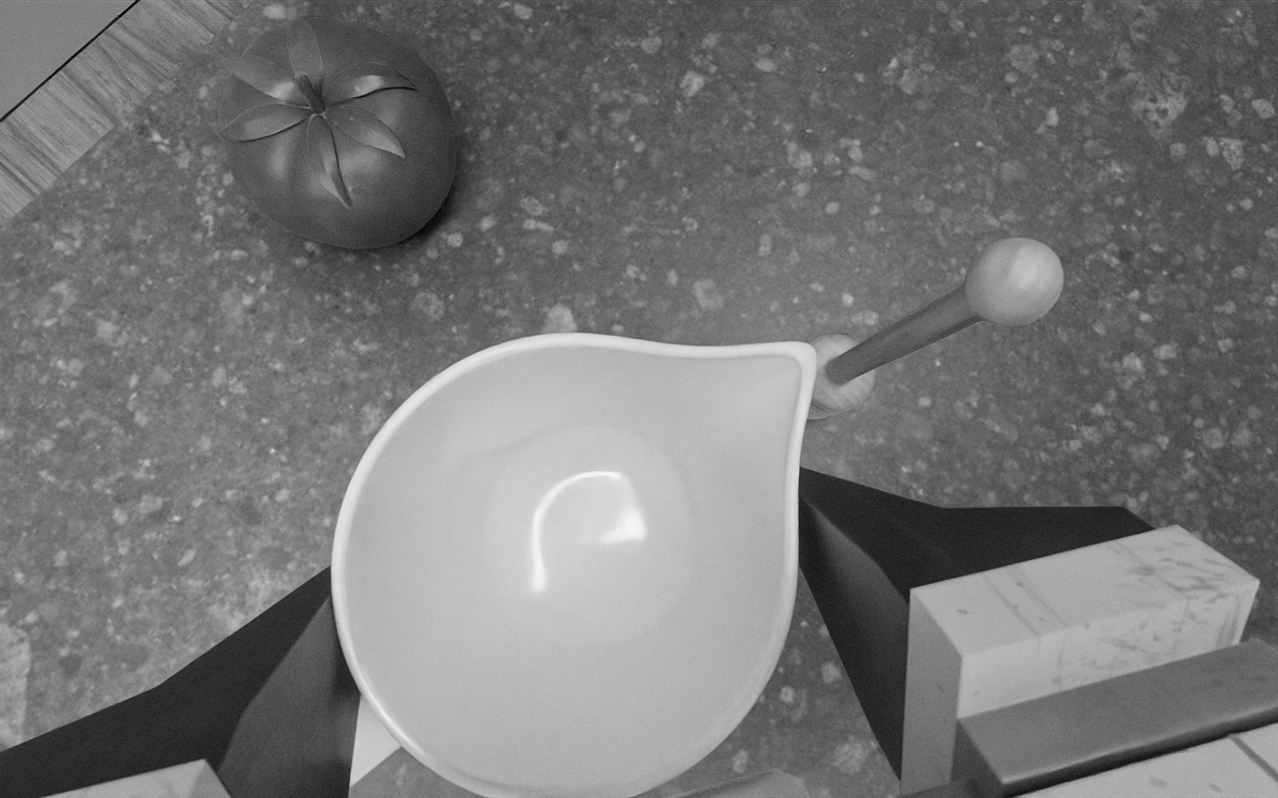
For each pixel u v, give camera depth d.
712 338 0.200
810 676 0.188
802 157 0.209
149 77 0.205
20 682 0.180
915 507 0.107
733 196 0.206
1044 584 0.081
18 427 0.189
